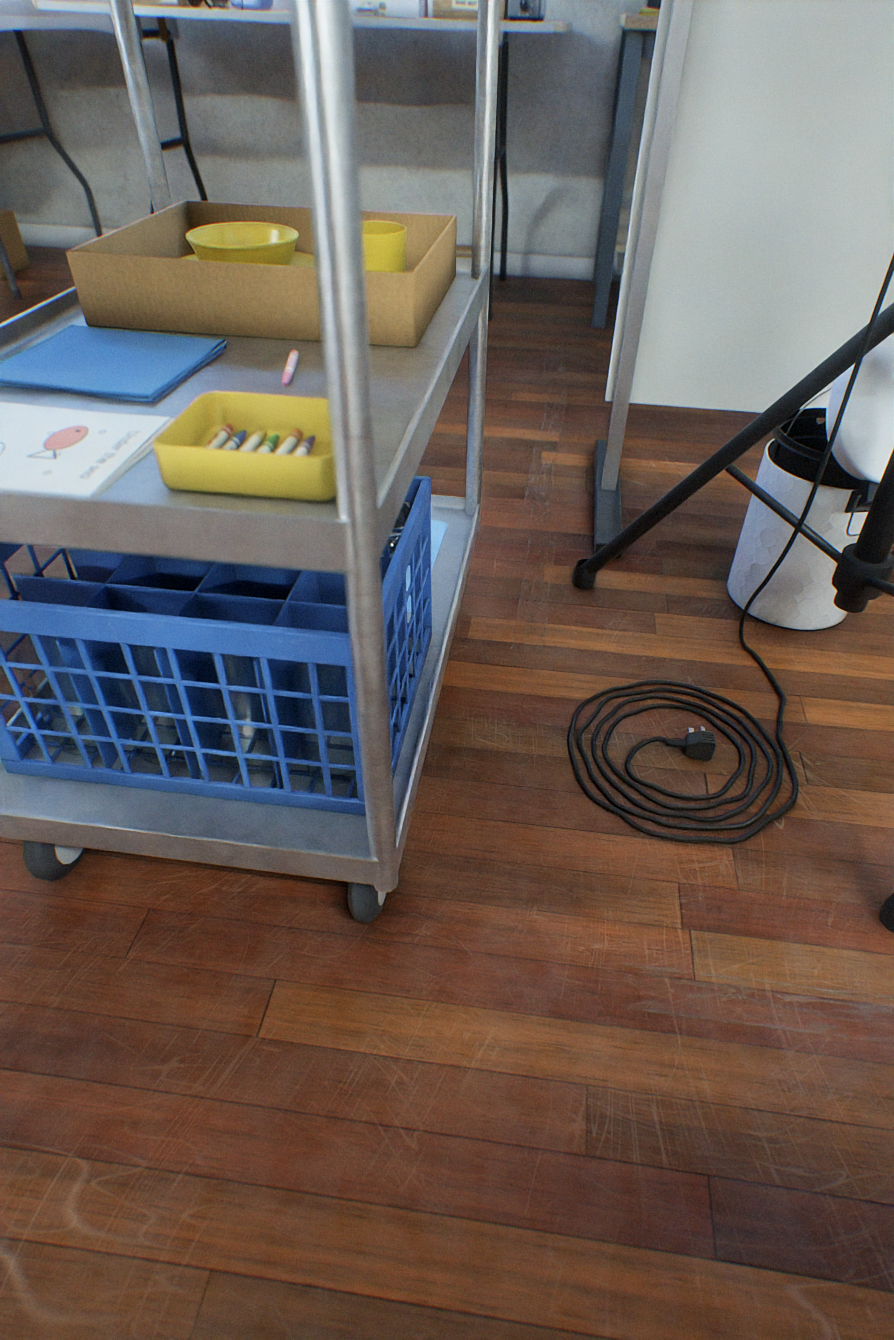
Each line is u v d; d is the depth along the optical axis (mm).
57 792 786
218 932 841
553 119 2689
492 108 900
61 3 2135
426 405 638
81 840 750
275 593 853
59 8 2143
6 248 2787
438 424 1894
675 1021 778
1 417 633
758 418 1037
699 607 1330
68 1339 585
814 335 1377
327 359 426
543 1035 765
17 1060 734
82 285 800
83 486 546
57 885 880
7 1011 769
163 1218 642
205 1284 610
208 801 782
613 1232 642
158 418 639
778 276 1326
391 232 840
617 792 1008
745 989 806
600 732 1092
